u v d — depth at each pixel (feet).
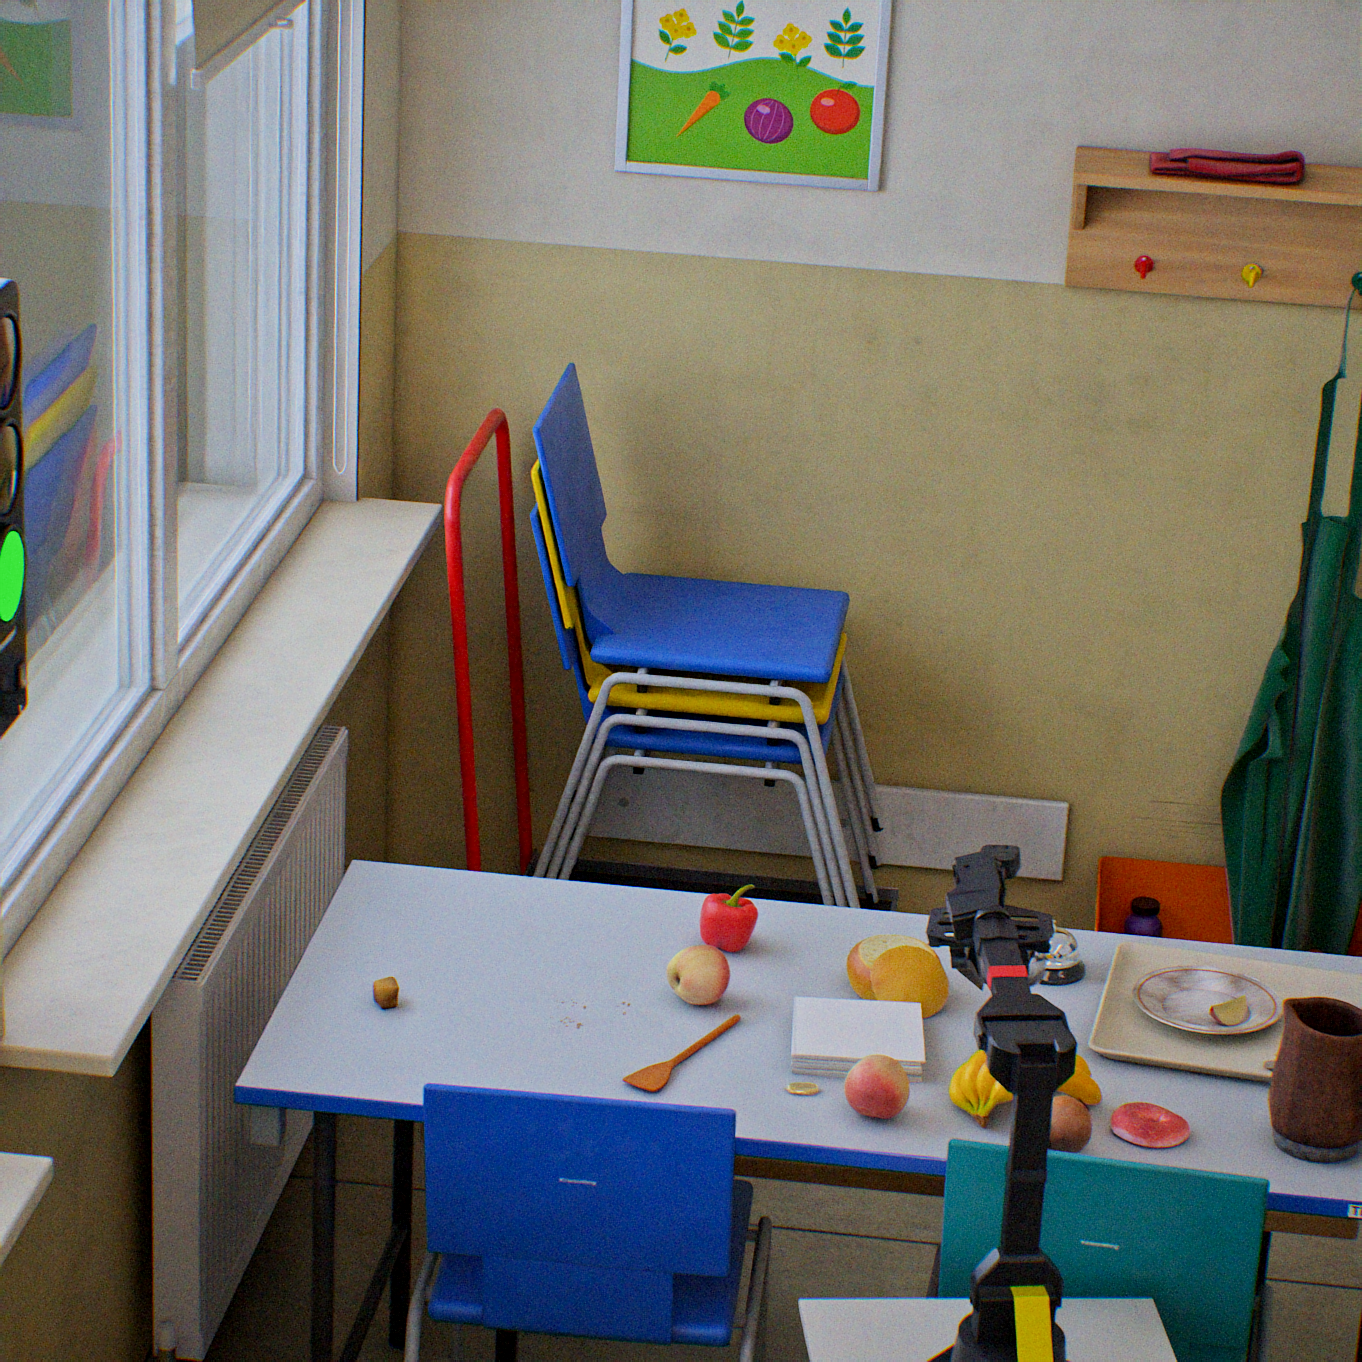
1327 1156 14.689
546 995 15.780
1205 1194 14.039
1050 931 14.294
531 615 21.308
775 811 21.493
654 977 15.995
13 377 12.621
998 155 19.986
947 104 19.919
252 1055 15.131
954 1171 14.209
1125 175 19.300
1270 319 20.127
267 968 17.242
